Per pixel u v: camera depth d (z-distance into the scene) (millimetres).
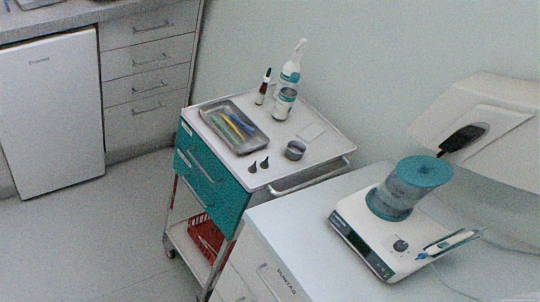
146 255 1916
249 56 1456
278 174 1062
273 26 1298
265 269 1011
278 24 1277
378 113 1068
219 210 1215
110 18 1397
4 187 2029
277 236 942
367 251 871
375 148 1110
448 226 960
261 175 1059
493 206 941
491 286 875
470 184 955
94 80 1601
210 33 1622
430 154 994
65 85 1564
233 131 1146
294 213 978
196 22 1597
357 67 1083
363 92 1087
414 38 975
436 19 948
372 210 887
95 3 1378
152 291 1816
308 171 1084
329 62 1151
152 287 1827
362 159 1164
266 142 1090
